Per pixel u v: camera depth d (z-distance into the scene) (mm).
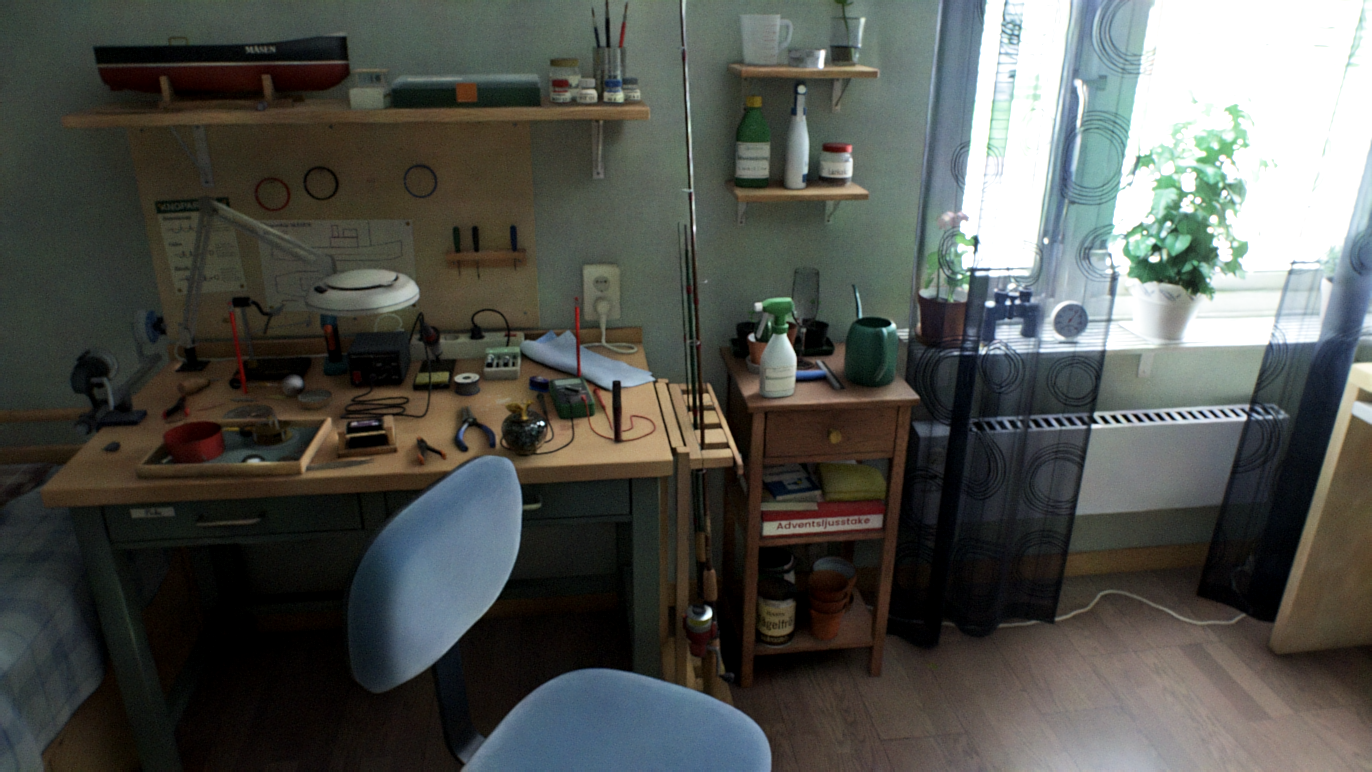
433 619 1289
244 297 1907
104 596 1618
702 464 1680
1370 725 2068
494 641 2331
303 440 1666
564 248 2086
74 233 1935
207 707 2096
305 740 2009
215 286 2003
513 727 1430
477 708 2110
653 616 1783
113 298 1996
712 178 2070
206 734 2018
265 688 2158
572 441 1687
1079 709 2121
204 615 2292
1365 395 2032
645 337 2190
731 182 2056
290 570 2299
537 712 1460
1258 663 2268
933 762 1972
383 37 1874
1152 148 2152
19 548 1699
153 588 1950
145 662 1697
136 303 2006
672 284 2150
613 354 2093
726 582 2380
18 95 1822
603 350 2115
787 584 2166
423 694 2150
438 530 1255
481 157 1976
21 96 1823
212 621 2095
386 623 1198
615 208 2067
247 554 2267
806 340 2149
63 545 1712
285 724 2052
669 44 1951
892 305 2242
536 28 1906
